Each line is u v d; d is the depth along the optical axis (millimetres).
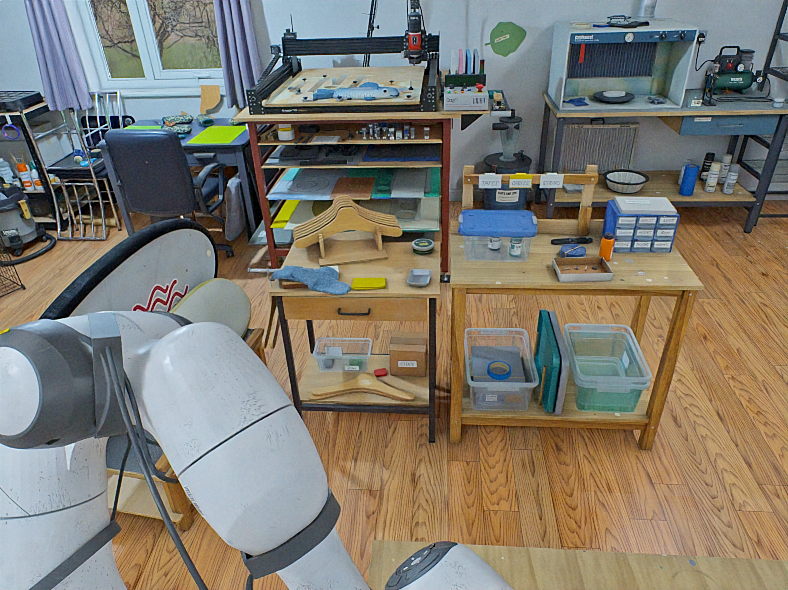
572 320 3154
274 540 457
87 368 438
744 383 2666
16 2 4149
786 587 968
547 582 991
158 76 4503
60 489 515
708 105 3634
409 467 2311
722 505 2105
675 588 973
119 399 395
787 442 2351
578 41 3464
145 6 4250
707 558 1018
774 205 4361
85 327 473
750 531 2010
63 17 4068
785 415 2481
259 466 434
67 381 428
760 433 2398
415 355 2432
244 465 432
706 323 3084
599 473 2250
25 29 4245
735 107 3588
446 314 3250
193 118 4486
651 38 3423
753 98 3749
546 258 2115
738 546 1963
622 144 4204
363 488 2230
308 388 2450
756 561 1010
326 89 3199
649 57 3820
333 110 3092
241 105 4260
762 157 4299
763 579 981
